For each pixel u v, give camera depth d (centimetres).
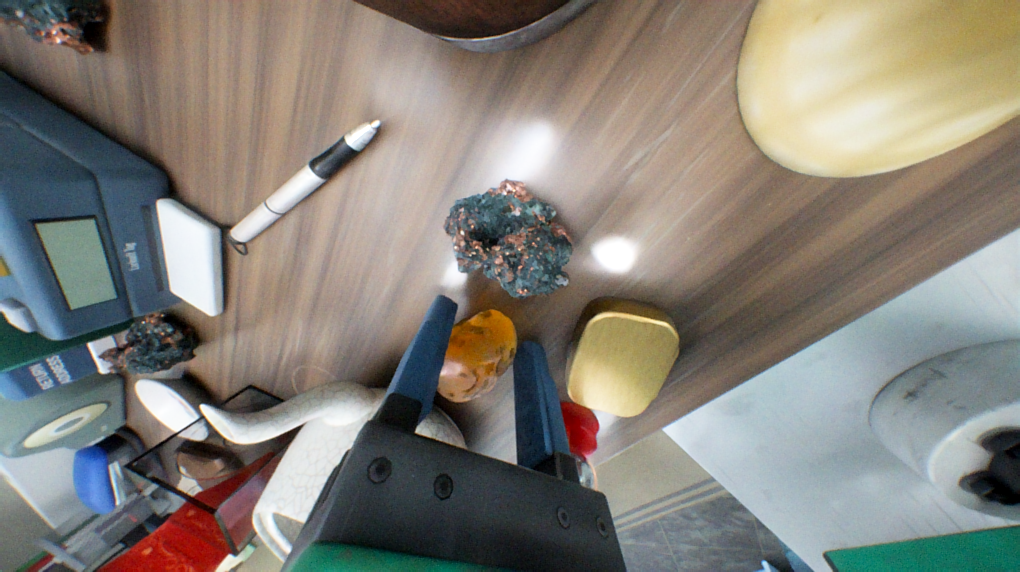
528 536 5.7
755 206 9.7
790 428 26.0
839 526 29.3
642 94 9.2
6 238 12.0
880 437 23.4
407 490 5.1
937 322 19.7
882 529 28.1
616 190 10.6
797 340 11.2
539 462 9.0
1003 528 18.1
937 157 8.1
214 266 17.3
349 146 11.7
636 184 10.3
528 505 6.2
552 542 5.9
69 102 15.6
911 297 19.5
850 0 6.1
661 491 121.4
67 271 14.1
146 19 12.4
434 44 10.1
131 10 12.4
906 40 5.5
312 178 12.7
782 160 8.7
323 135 12.6
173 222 16.1
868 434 24.4
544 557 5.6
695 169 9.7
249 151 14.0
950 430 18.5
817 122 7.5
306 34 11.0
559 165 10.7
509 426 17.7
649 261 11.3
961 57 5.1
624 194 10.5
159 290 18.4
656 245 11.0
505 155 11.0
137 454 38.4
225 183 15.2
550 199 11.3
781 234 9.8
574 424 14.4
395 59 10.6
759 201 9.6
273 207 13.9
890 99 6.3
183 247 16.8
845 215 9.2
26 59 15.1
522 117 10.3
